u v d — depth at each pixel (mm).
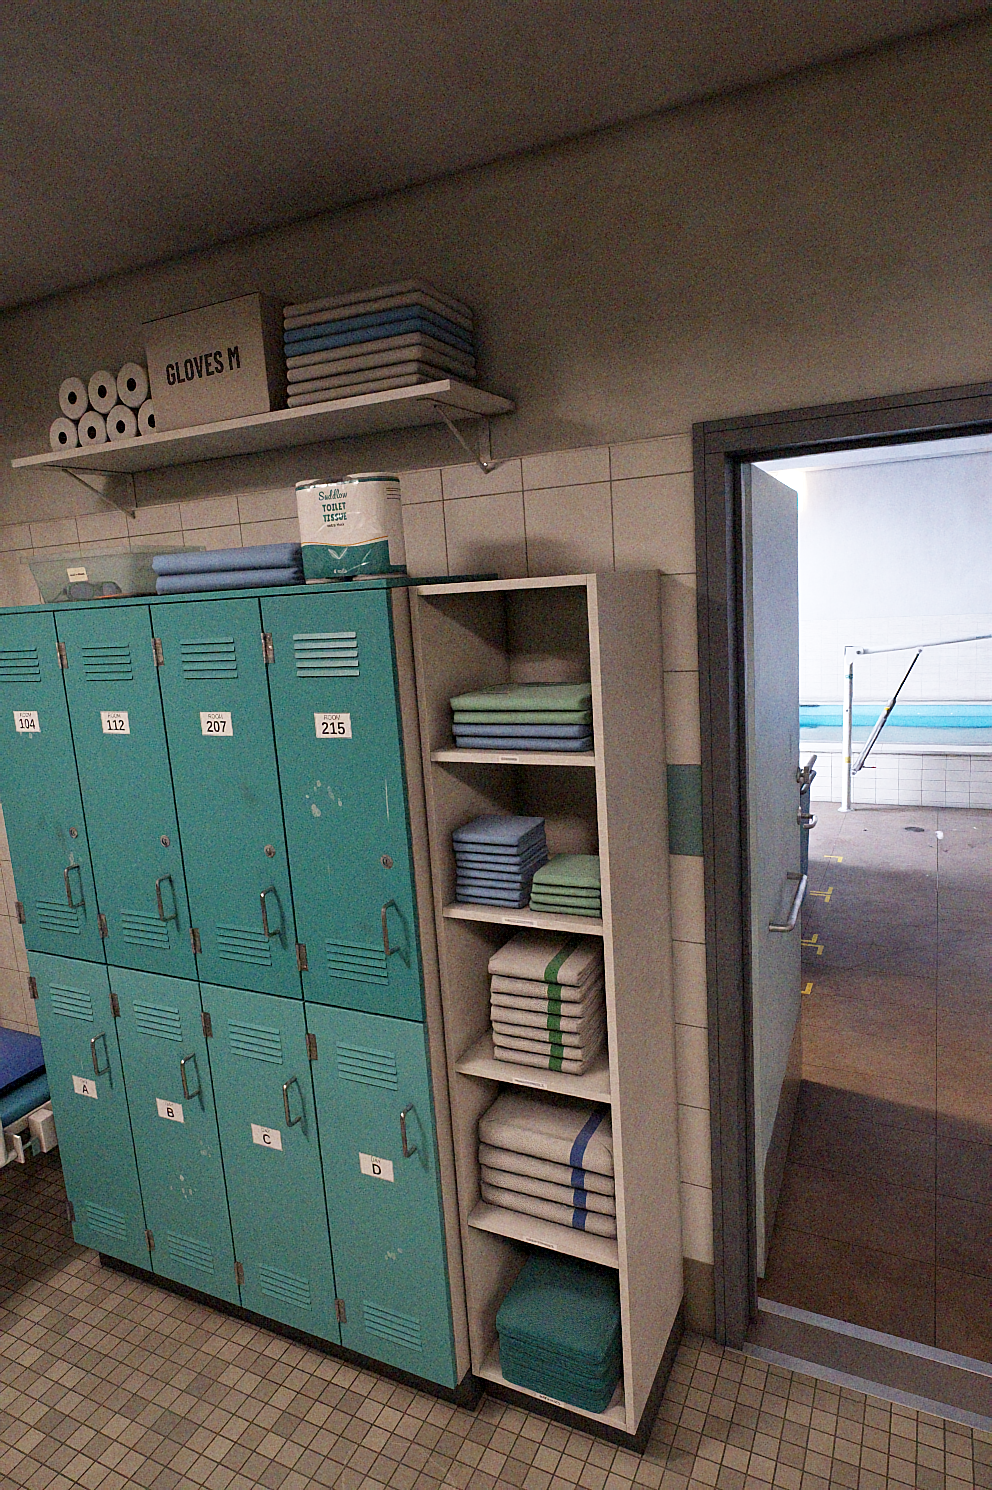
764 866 2249
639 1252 1841
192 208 2001
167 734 1957
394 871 1754
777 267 1683
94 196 1910
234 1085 2072
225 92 1552
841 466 8668
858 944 4325
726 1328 2138
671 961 2025
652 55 1528
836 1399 1995
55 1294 2457
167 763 1974
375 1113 1895
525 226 1877
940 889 4955
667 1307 2050
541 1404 1996
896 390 1635
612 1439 1926
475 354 1978
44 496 2653
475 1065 1851
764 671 2206
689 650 1887
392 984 1809
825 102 1600
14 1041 2555
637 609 1746
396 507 1721
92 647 2006
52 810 2176
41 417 2598
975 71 1498
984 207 1527
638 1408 1855
